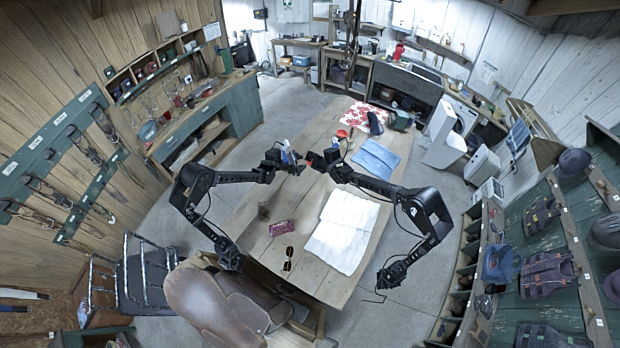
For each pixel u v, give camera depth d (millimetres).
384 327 1136
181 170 413
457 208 1738
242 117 2129
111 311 723
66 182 618
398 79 2053
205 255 838
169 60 1198
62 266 560
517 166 1078
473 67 1496
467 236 1435
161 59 1083
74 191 713
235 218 931
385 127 1318
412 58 2097
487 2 682
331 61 2977
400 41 1949
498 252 927
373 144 1197
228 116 1946
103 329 533
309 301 1190
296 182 1051
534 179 764
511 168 1194
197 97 1589
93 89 630
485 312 646
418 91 1997
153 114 1407
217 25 1438
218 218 1773
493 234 1051
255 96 2136
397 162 1105
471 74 1599
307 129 1301
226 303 551
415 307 1200
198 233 1670
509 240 906
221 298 558
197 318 486
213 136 1896
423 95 1991
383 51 2284
